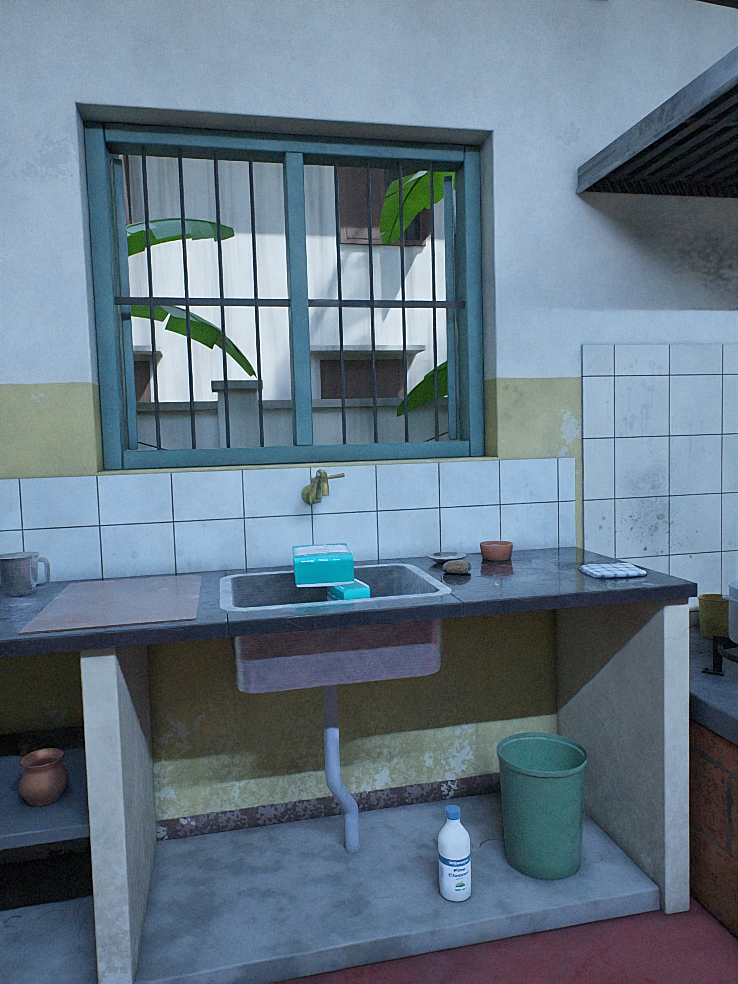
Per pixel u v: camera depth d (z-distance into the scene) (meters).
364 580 1.995
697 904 1.792
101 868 1.456
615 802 1.959
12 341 1.879
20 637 1.377
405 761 2.189
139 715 1.767
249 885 1.823
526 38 2.124
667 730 1.721
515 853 1.848
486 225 2.202
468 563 1.885
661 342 2.284
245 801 2.090
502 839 1.994
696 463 2.325
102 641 1.399
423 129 2.099
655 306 2.271
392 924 1.663
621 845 1.939
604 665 1.983
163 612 1.532
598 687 2.020
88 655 1.424
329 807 2.147
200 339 4.954
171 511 1.983
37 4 1.842
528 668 2.258
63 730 1.946
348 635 1.604
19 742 1.828
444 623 2.188
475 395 2.272
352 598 1.754
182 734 2.039
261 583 1.935
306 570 1.789
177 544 1.992
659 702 1.737
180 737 2.038
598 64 2.178
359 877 1.842
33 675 1.943
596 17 2.167
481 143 2.213
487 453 2.276
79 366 1.917
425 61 2.064
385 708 2.164
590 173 2.111
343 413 2.205
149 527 1.973
